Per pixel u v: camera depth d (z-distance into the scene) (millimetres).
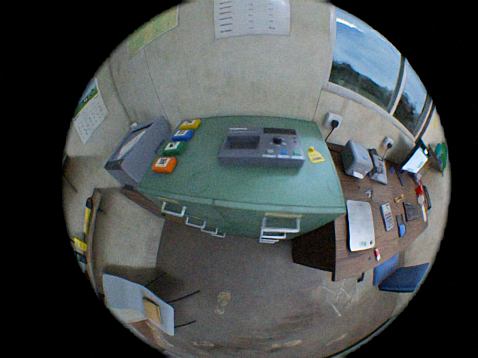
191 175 373
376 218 374
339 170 526
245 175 368
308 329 448
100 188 317
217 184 353
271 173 371
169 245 961
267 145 372
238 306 679
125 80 211
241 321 577
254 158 352
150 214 883
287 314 611
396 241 277
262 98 487
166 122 540
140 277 519
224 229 730
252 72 375
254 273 869
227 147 403
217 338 396
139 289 331
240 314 627
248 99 497
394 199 403
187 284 760
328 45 185
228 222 499
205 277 826
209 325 506
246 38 227
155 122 455
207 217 475
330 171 374
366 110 384
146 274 617
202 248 980
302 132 491
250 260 935
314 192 333
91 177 224
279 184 350
